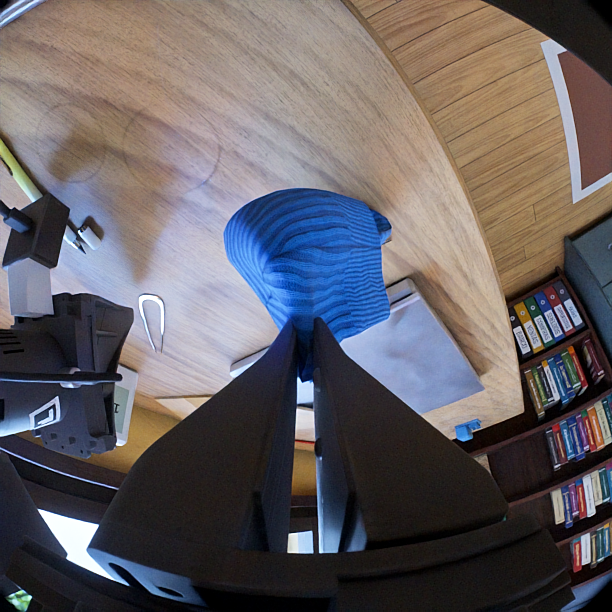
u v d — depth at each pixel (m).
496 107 0.718
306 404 0.405
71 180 0.158
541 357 1.212
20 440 0.278
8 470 0.068
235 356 0.346
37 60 0.087
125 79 0.116
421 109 0.142
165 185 0.174
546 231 1.127
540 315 1.312
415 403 0.441
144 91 0.124
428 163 0.170
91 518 0.377
